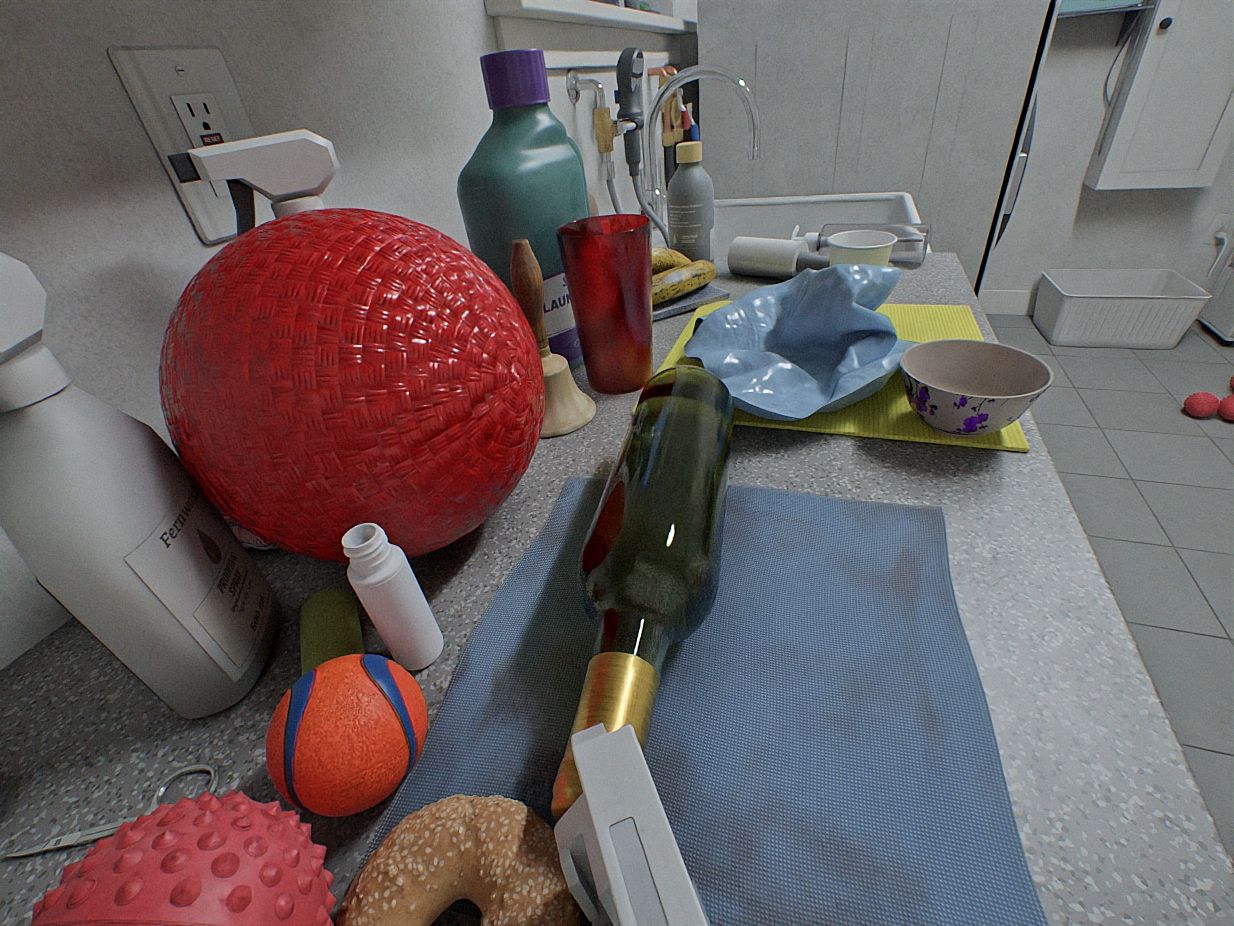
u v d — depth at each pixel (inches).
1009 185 47.94
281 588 14.15
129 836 6.26
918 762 8.98
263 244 9.99
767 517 14.29
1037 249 98.37
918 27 44.09
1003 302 104.73
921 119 47.48
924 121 47.49
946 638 10.78
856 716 9.74
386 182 22.38
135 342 14.80
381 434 9.79
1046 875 7.57
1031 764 8.77
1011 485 14.30
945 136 47.53
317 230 10.22
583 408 19.41
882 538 13.22
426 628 11.26
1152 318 85.56
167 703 10.69
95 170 13.49
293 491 9.89
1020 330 99.44
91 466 8.66
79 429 8.68
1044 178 92.23
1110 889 7.35
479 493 11.77
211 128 15.70
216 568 10.94
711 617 11.88
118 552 8.88
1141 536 56.75
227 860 6.16
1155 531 57.08
